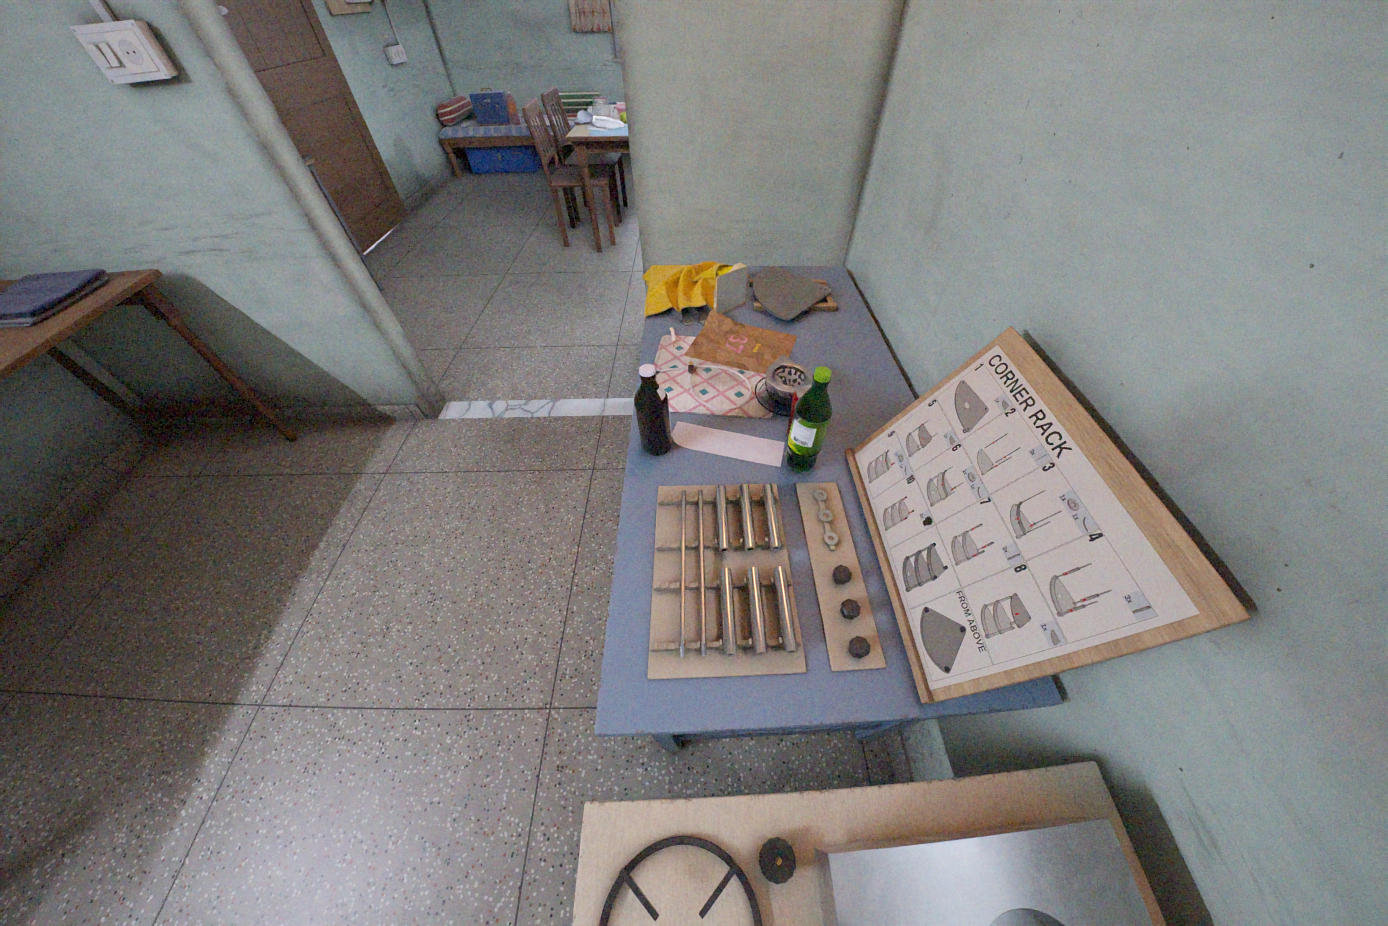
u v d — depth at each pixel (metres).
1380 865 0.257
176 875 0.879
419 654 1.258
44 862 0.866
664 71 1.032
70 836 0.903
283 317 1.491
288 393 1.769
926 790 0.474
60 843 0.892
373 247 3.166
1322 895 0.285
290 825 0.966
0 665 1.148
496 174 4.365
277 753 1.066
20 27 0.838
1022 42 0.599
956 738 0.825
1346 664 0.285
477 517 1.587
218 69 0.948
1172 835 0.409
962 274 0.790
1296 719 0.314
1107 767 0.494
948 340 0.845
